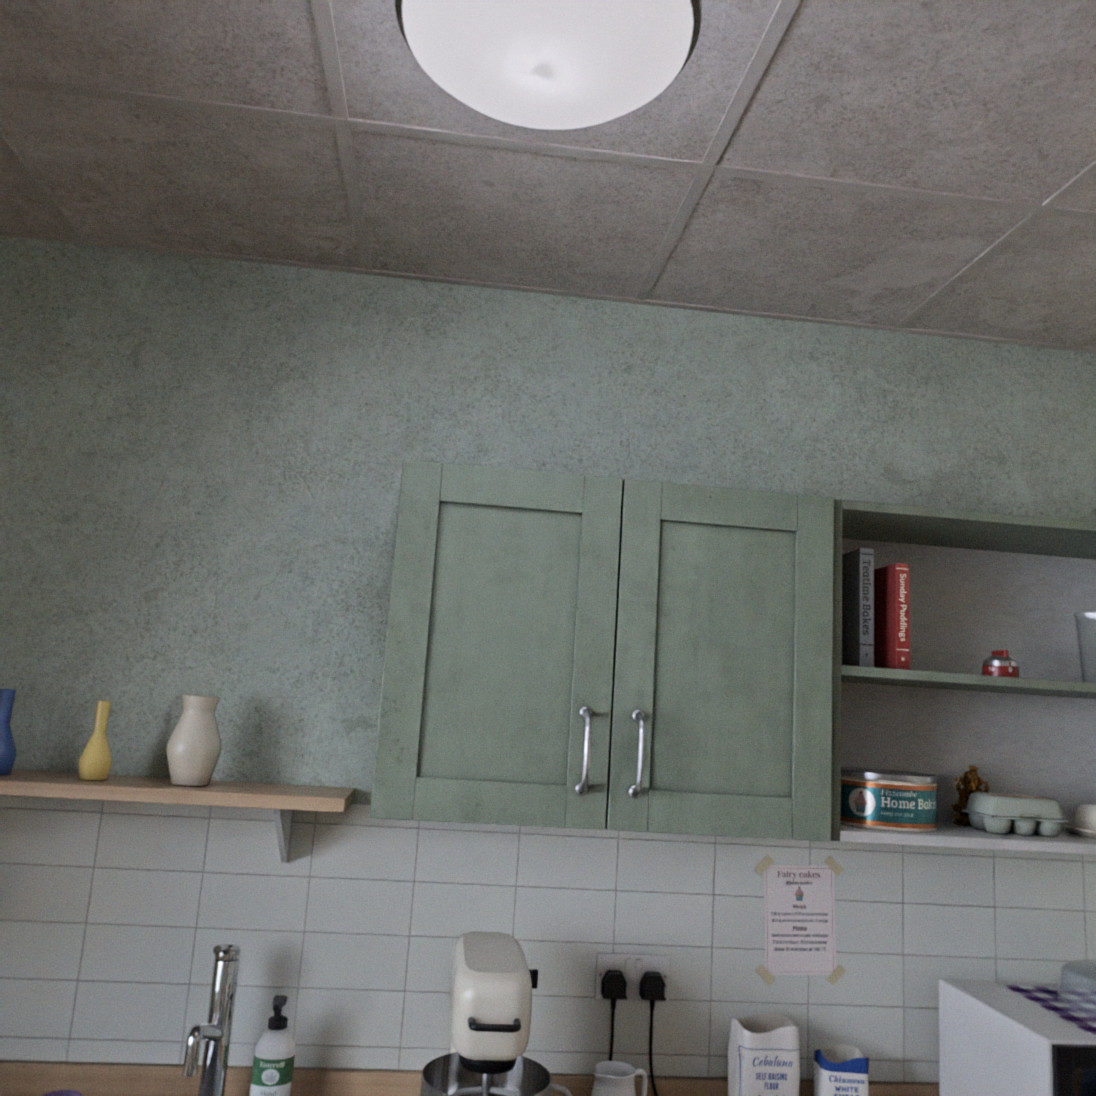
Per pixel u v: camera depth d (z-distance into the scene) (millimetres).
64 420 1889
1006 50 1240
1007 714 1996
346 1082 1723
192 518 1885
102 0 1254
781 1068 1691
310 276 2000
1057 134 1406
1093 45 1221
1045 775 1983
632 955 1824
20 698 1791
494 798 1566
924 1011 1876
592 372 2035
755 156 1510
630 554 1664
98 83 1430
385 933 1787
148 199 1767
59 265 1942
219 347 1951
